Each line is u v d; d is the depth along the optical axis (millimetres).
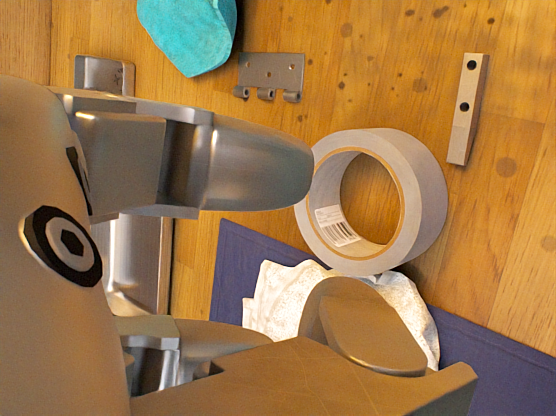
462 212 411
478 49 387
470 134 390
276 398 67
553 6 354
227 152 133
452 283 424
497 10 376
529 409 398
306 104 487
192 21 532
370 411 67
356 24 445
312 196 447
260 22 507
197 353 145
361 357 81
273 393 68
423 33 411
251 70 519
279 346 81
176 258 633
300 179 145
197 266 612
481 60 375
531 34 364
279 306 479
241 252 562
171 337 141
